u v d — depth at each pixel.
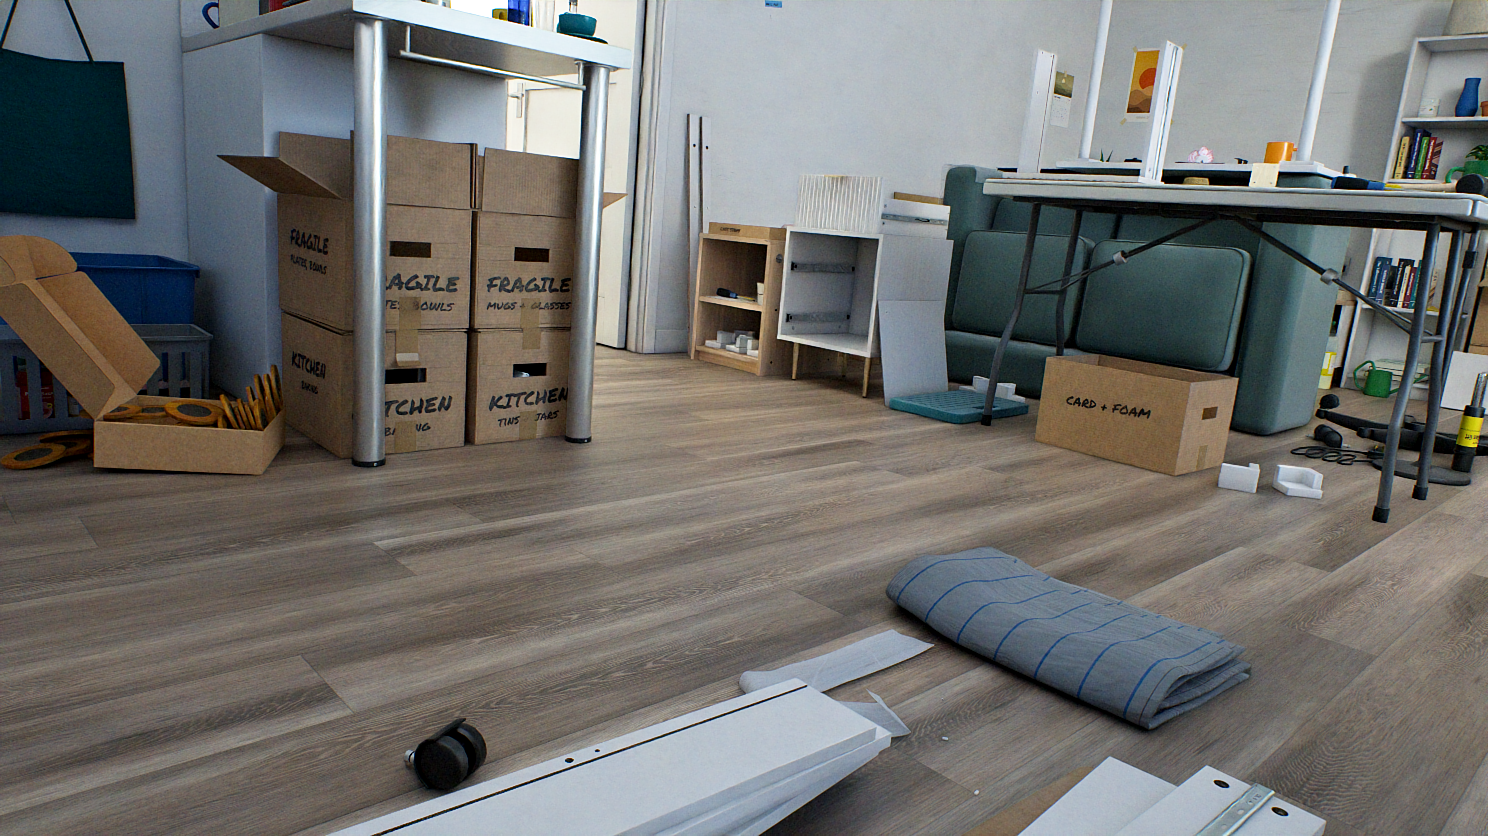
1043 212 3.828
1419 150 4.463
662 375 3.345
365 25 1.759
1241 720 1.178
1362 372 4.801
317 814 0.852
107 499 1.612
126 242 2.554
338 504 1.689
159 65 2.524
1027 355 3.533
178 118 2.578
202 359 2.196
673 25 3.597
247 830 0.823
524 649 1.201
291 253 2.100
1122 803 0.943
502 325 2.167
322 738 0.970
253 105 2.151
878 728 0.938
